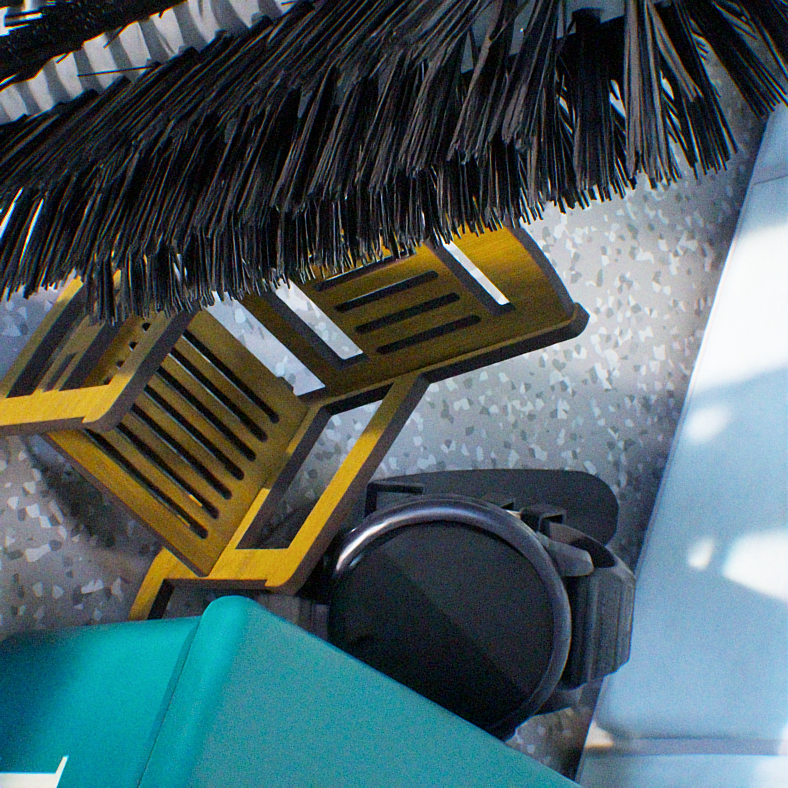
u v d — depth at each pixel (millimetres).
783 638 473
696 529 511
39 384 413
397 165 203
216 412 429
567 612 408
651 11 197
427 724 382
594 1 201
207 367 428
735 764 466
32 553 430
